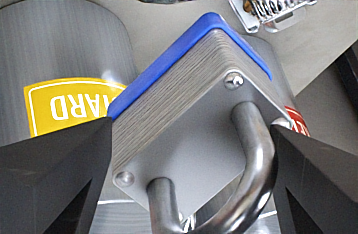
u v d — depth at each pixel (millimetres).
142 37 619
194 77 159
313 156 125
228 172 159
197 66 161
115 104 182
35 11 530
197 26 175
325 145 134
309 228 131
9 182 90
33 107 485
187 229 402
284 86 640
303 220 132
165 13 598
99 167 144
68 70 504
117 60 538
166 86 168
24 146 121
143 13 591
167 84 168
